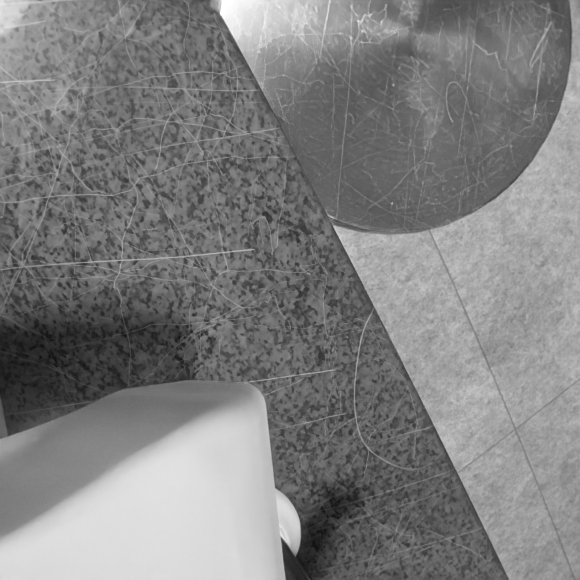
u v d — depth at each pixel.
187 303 0.291
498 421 1.345
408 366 1.244
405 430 0.342
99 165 0.265
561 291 1.311
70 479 0.092
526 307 1.294
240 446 0.124
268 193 0.289
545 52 0.637
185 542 0.105
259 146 0.283
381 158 0.614
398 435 0.342
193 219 0.282
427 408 1.281
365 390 0.329
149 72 0.262
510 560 1.467
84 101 0.257
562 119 1.213
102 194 0.268
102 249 0.274
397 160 0.620
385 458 0.343
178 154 0.274
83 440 0.106
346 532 0.348
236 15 0.541
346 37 0.576
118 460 0.098
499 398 1.330
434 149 0.628
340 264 0.308
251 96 0.276
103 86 0.258
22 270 0.266
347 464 0.337
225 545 0.116
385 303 1.195
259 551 0.131
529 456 1.398
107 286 0.278
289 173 0.290
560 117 1.210
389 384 0.332
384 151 0.613
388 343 0.327
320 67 0.576
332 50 0.575
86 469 0.095
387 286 1.188
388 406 0.335
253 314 0.301
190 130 0.273
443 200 0.643
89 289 0.276
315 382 0.319
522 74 0.636
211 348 0.299
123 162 0.268
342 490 0.340
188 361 0.298
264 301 0.301
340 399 0.326
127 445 0.103
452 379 1.282
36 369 0.278
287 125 0.579
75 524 0.085
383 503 0.350
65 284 0.273
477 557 0.383
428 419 0.346
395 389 0.334
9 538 0.078
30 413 0.282
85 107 0.258
